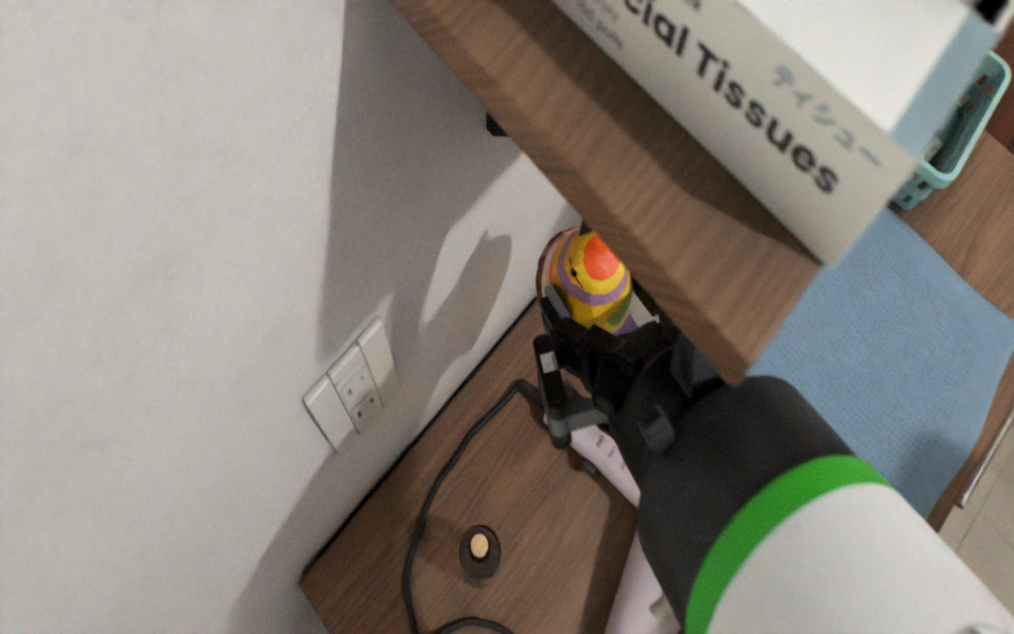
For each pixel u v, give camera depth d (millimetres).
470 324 663
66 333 270
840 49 188
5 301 240
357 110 336
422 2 255
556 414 382
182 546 453
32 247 236
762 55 196
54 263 247
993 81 803
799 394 316
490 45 248
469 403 738
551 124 239
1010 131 1889
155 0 220
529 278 730
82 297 266
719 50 207
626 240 232
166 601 482
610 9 233
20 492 302
